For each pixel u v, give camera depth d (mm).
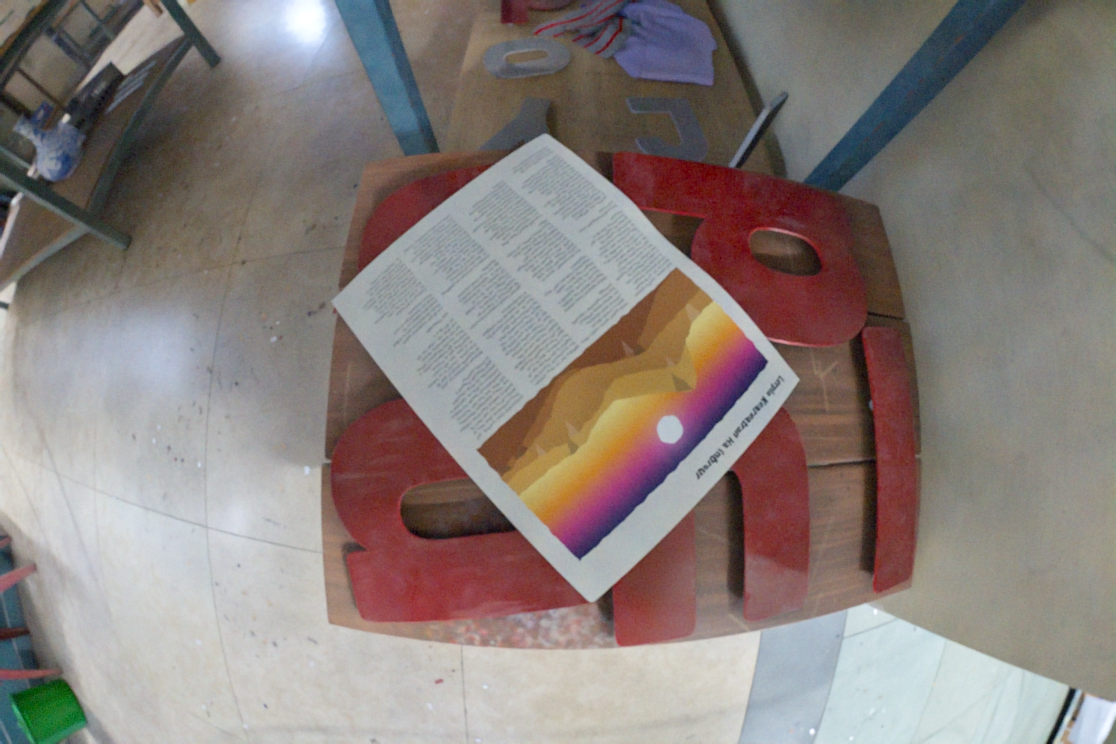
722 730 579
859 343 271
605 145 522
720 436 248
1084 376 106
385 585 236
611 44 547
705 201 273
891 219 336
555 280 261
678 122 517
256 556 625
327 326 685
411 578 237
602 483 245
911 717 550
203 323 689
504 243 266
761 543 240
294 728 569
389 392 265
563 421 250
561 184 272
